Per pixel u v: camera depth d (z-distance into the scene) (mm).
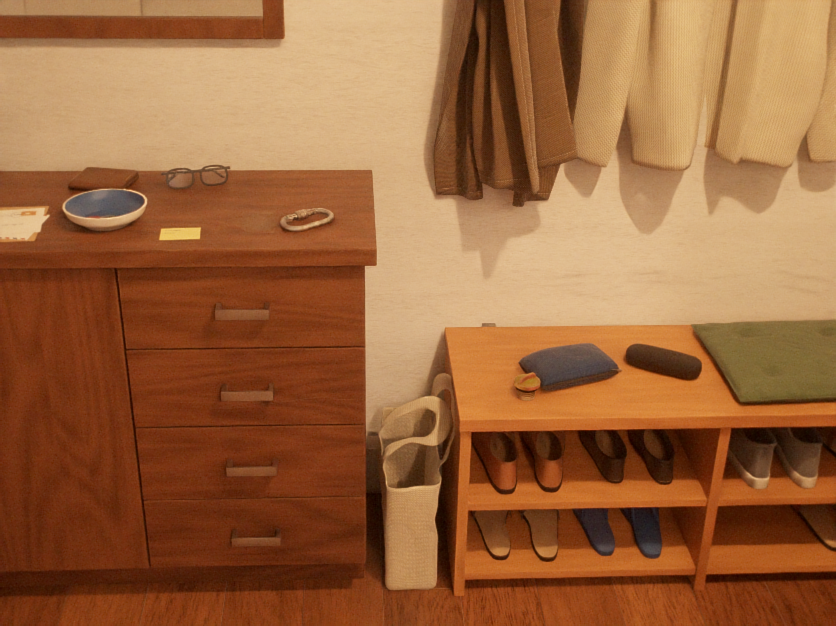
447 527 2541
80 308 2032
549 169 2371
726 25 2249
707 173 2402
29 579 2398
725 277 2518
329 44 2235
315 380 2126
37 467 2182
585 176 2391
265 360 2100
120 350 2075
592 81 2234
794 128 2250
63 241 1992
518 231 2441
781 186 2425
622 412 2214
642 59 2216
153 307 2038
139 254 1968
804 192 2434
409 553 2369
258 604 2367
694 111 2223
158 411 2138
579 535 2500
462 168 2353
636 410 2221
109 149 2309
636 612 2364
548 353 2312
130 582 2416
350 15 2211
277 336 2079
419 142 2337
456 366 2364
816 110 2283
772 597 2412
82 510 2233
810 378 2274
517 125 2193
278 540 2255
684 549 2463
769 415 2216
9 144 2294
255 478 2220
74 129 2286
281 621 2323
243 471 2175
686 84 2177
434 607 2368
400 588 2407
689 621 2342
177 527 2264
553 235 2449
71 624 2306
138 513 2243
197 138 2308
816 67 2199
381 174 2365
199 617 2330
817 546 2479
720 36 2264
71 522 2245
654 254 2483
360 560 2327
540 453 2443
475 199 2334
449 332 2496
